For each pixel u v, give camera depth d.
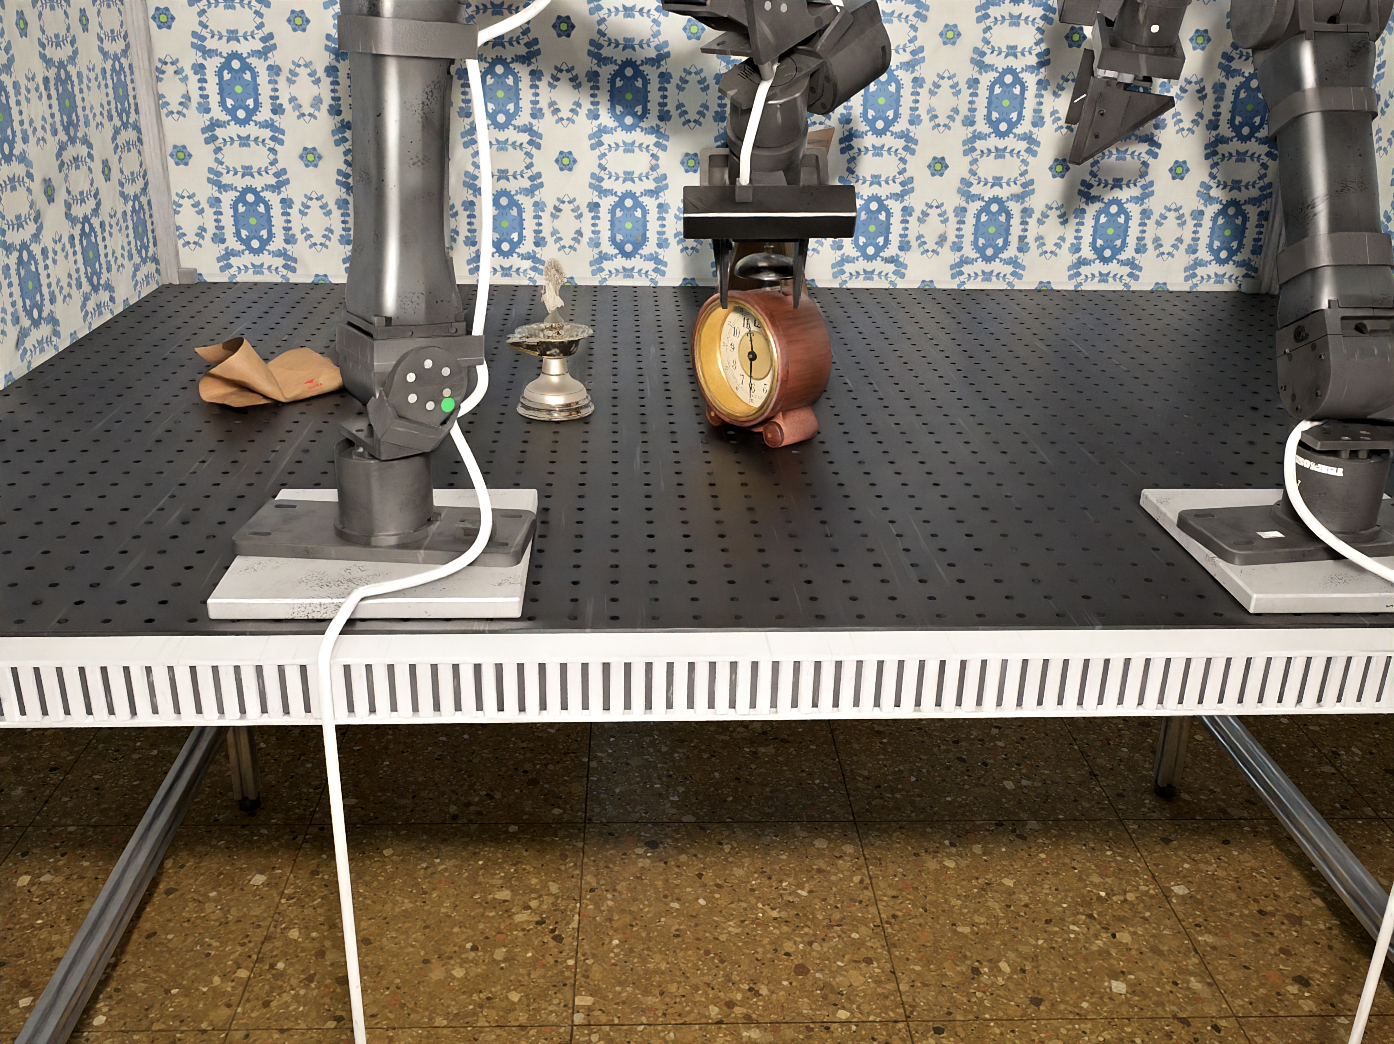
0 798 1.916
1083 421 1.175
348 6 0.740
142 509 0.933
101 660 0.732
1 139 1.197
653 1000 1.561
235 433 1.094
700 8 0.846
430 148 0.761
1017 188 1.652
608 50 1.562
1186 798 1.981
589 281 1.668
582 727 2.134
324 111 1.571
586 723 2.146
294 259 1.637
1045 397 1.243
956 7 1.565
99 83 1.424
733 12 0.854
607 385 1.249
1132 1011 1.561
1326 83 0.865
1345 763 2.082
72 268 1.352
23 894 1.717
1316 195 0.860
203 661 0.736
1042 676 0.774
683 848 1.839
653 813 1.916
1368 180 0.861
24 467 1.008
